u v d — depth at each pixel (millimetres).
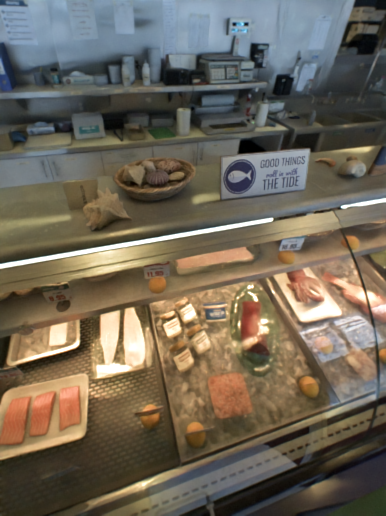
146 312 1153
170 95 2581
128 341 1027
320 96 3059
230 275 972
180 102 2716
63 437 814
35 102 2367
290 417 882
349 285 1259
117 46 2276
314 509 976
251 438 840
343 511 539
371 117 3001
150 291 909
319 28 2636
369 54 2975
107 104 2539
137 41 2293
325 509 864
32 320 815
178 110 2272
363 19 6026
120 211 663
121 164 2339
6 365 973
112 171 2357
